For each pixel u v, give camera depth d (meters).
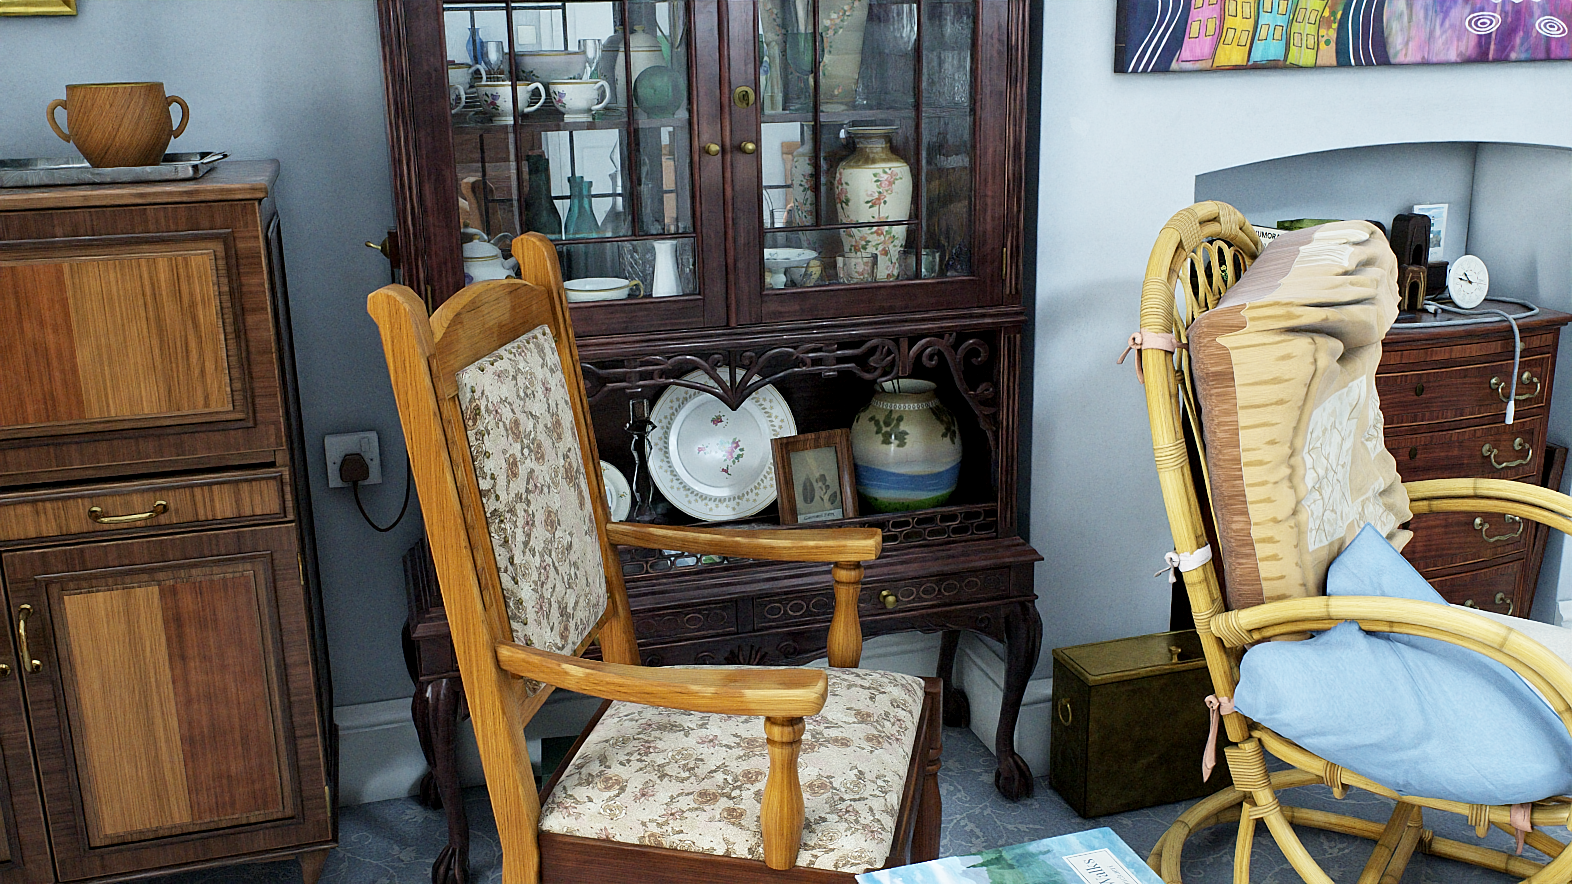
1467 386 2.741
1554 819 1.848
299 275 2.464
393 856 2.534
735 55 2.206
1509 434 2.816
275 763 2.202
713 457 2.681
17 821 2.120
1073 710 2.586
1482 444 2.792
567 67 2.320
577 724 2.793
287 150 2.408
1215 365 1.930
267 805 2.215
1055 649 2.638
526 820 1.774
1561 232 2.934
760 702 1.625
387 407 2.561
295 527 2.126
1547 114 2.723
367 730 2.679
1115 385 2.614
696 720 1.952
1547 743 1.782
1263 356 1.892
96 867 2.170
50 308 1.954
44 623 2.055
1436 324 2.707
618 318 2.259
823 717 1.965
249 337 2.039
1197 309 2.105
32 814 2.124
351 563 2.614
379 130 2.440
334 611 2.628
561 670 1.696
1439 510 2.317
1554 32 2.636
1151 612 2.761
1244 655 1.891
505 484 1.780
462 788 2.759
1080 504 2.657
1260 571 1.960
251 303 2.028
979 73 2.318
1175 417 1.963
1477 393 2.754
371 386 2.544
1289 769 2.765
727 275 2.284
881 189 2.457
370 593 2.638
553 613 1.867
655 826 1.757
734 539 2.130
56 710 2.092
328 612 2.625
